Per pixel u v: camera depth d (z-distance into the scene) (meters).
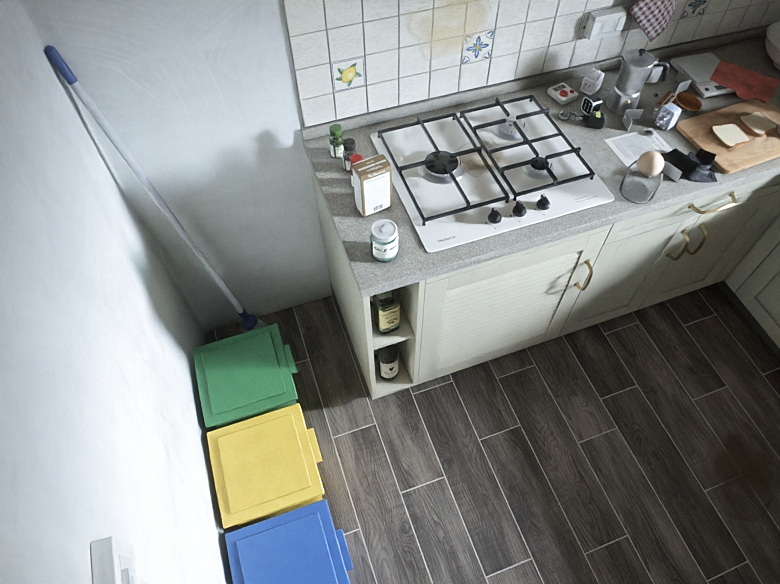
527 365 2.269
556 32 1.722
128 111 1.456
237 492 1.602
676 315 2.401
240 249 2.032
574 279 1.839
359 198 1.490
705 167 1.608
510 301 1.811
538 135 1.719
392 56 1.593
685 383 2.218
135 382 1.239
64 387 0.871
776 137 1.698
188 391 1.740
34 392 0.765
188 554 1.244
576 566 1.843
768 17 1.986
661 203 1.573
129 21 1.278
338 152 1.641
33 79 1.131
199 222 1.857
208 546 1.434
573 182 1.604
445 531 1.910
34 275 0.882
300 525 1.550
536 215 1.532
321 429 2.120
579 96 1.838
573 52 1.811
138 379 1.266
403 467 2.037
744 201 1.819
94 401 0.978
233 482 1.618
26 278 0.853
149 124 1.508
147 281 1.625
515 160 1.656
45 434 0.758
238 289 2.212
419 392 2.205
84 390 0.950
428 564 1.851
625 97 1.734
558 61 1.820
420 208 1.548
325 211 1.769
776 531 1.894
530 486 1.995
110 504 0.908
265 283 2.241
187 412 1.657
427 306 1.642
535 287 1.803
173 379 1.599
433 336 1.814
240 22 1.374
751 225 1.995
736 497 1.963
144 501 1.069
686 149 1.691
